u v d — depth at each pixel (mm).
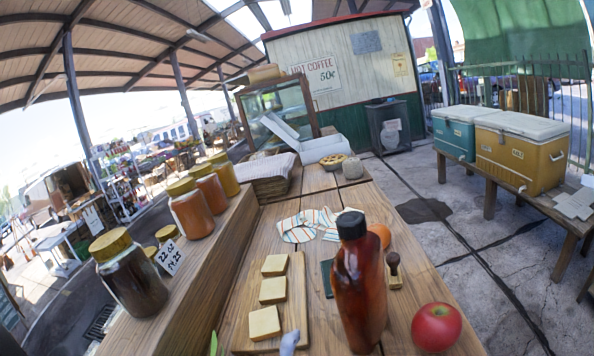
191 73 12097
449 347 207
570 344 345
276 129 1136
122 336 223
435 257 1390
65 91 4986
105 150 3418
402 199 2242
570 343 351
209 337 327
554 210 803
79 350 912
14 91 2510
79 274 2086
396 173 2880
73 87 3237
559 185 938
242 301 394
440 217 1774
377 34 3393
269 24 10372
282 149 1532
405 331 275
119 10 3935
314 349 287
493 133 1261
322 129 2206
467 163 1667
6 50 1216
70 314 1320
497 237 1316
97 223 2845
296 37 3468
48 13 1926
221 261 457
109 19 3956
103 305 1511
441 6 2859
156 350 208
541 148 874
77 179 6637
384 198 669
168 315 266
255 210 755
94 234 2729
